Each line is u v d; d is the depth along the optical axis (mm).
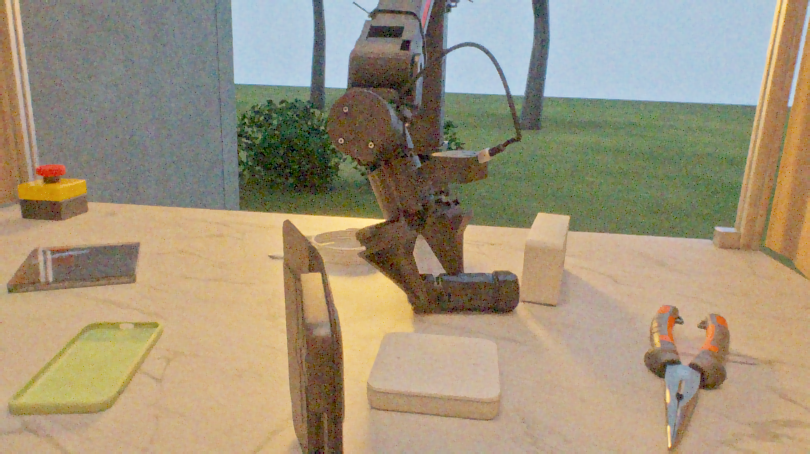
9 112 963
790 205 867
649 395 470
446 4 784
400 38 600
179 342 529
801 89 849
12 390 442
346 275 719
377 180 602
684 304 668
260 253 791
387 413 431
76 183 939
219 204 3236
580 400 459
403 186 593
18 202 1002
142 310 594
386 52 588
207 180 3062
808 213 803
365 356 516
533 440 406
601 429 422
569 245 887
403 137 596
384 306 628
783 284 749
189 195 2866
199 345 525
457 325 588
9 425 400
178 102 2698
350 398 449
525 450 395
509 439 406
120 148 2259
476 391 430
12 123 970
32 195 904
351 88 572
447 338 514
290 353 377
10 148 978
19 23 948
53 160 1889
